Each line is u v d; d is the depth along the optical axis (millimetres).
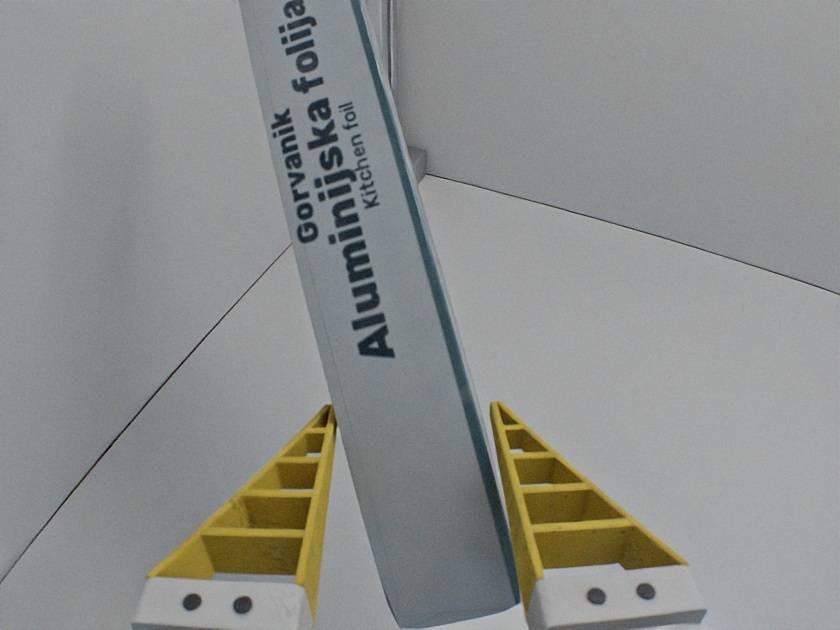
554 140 569
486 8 500
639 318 504
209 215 434
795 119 443
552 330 491
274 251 546
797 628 304
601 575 114
